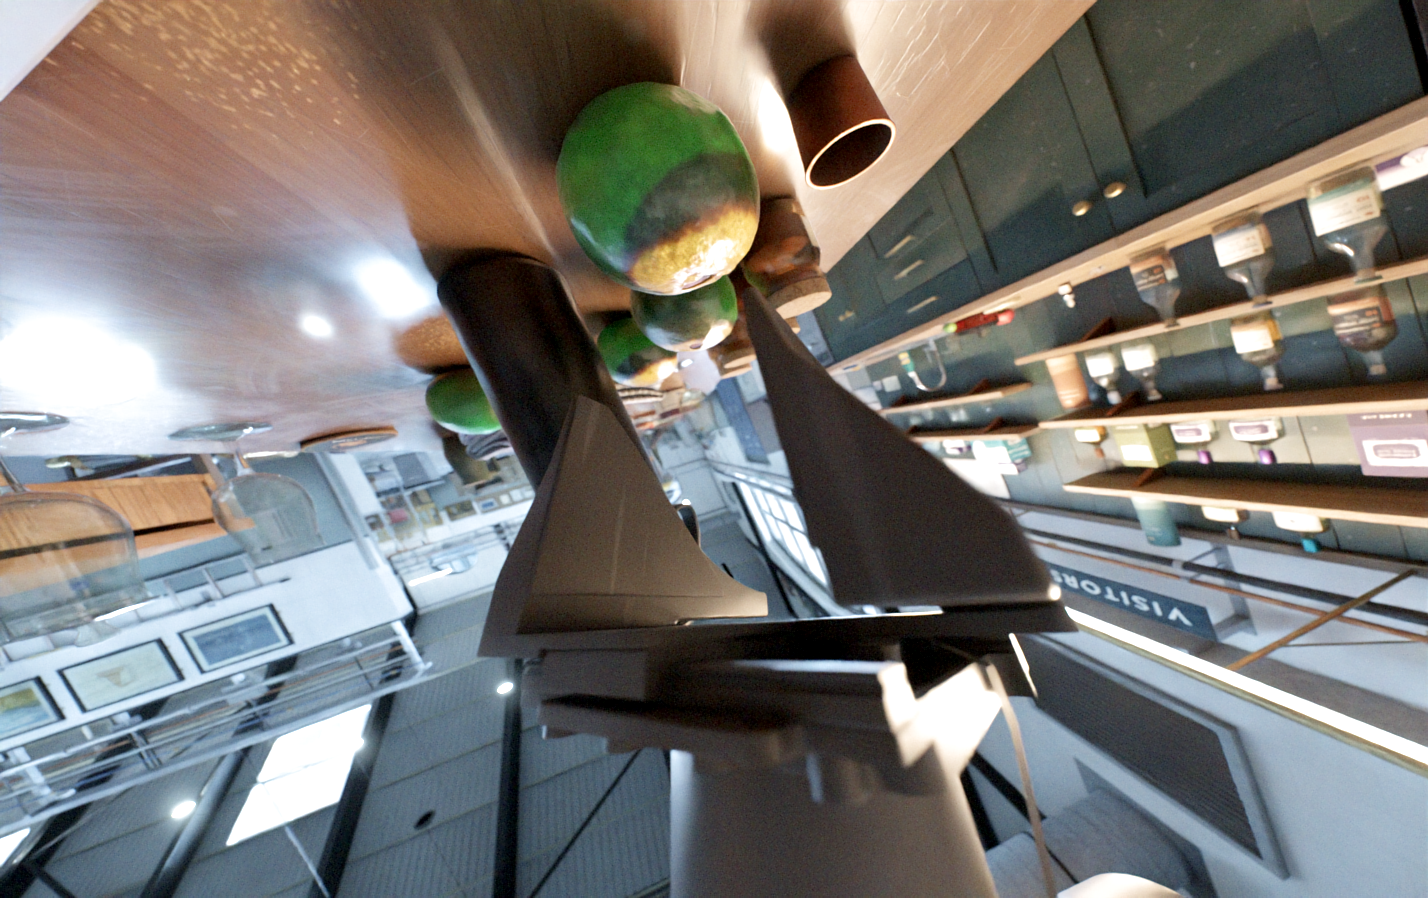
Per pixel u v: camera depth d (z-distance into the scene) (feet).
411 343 0.903
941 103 0.612
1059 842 7.934
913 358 8.396
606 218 0.416
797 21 0.413
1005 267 4.175
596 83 0.416
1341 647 4.297
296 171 0.415
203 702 10.003
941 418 8.385
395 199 0.489
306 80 0.337
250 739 10.198
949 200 4.400
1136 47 2.720
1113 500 5.813
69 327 0.542
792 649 0.292
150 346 0.635
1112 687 7.356
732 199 0.421
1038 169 3.538
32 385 0.646
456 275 0.636
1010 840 8.376
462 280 0.636
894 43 0.476
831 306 7.457
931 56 0.513
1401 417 3.056
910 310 5.454
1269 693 2.805
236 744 10.144
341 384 1.022
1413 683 3.932
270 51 0.311
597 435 0.380
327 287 0.618
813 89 0.480
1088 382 5.438
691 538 0.430
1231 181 2.579
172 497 2.760
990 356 6.667
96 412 0.795
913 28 0.463
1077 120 3.141
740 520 47.640
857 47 0.466
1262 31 2.268
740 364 1.420
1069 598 6.384
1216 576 4.464
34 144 0.326
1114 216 3.183
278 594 10.306
